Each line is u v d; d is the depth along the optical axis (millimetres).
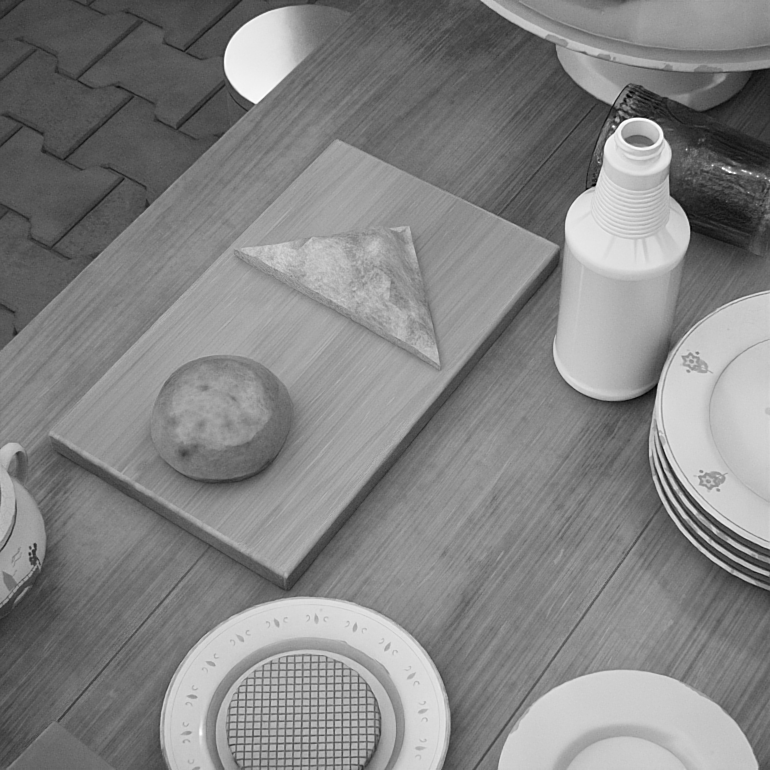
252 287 1095
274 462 1013
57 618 971
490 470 1030
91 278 1125
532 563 991
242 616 954
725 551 957
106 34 2653
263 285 1095
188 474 994
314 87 1232
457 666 951
